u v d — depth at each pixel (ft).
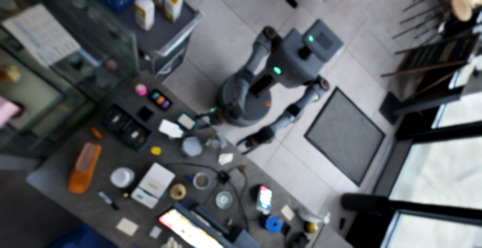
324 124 9.553
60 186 3.945
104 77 4.750
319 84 4.913
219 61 8.507
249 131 8.466
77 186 3.922
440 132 9.127
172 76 7.872
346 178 9.521
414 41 12.237
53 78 4.182
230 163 4.953
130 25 4.919
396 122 10.916
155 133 4.562
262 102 7.849
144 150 4.451
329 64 10.150
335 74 10.172
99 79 4.726
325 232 5.430
